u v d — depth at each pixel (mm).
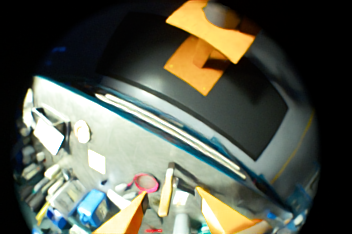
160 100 1064
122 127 286
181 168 316
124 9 527
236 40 237
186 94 996
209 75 866
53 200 274
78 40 715
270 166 1181
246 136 1073
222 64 787
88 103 264
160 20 631
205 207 100
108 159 340
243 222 56
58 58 816
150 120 392
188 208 392
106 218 555
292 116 810
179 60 841
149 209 409
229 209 78
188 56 809
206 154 415
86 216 309
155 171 333
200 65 776
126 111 383
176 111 1094
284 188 1310
